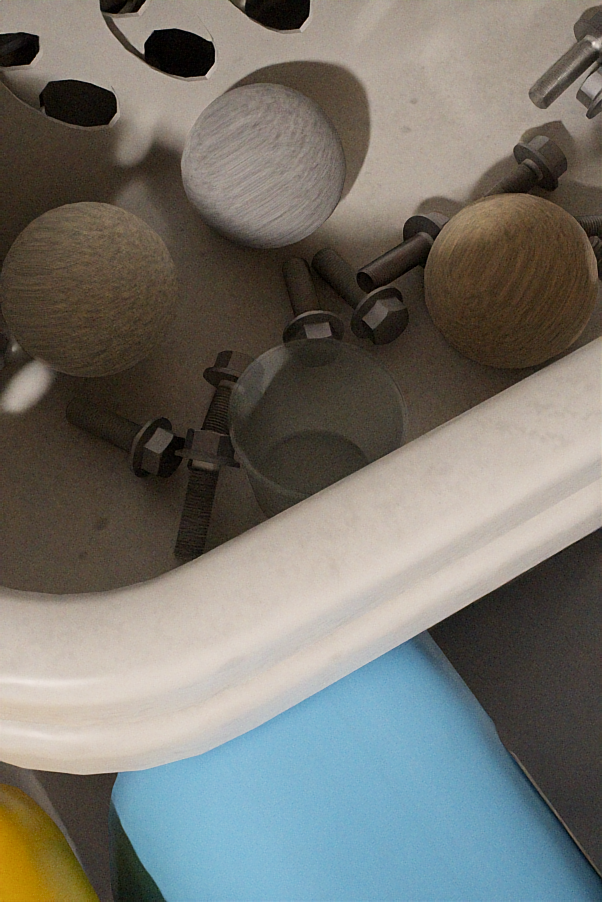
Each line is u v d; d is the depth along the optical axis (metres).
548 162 0.785
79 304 0.698
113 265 0.699
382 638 0.475
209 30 0.759
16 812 0.497
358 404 0.752
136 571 0.714
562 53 0.842
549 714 0.737
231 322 0.769
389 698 0.503
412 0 0.818
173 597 0.426
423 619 0.487
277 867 0.480
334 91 0.825
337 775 0.490
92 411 0.733
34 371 0.756
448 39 0.842
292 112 0.737
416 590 0.473
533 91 0.818
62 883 0.490
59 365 0.719
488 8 0.848
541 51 0.843
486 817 0.489
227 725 0.464
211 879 0.491
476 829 0.486
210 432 0.702
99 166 0.777
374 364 0.761
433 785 0.491
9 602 0.424
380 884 0.476
